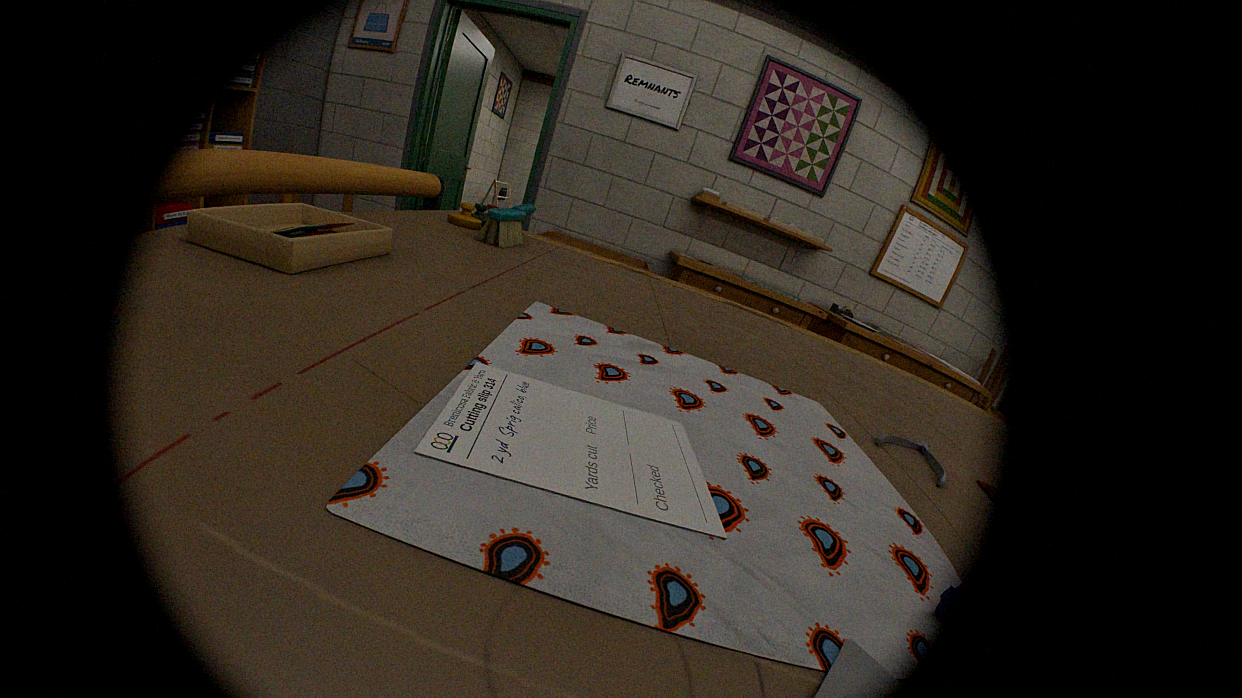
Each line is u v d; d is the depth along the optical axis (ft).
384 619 0.349
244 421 0.508
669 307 2.188
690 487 0.677
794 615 0.485
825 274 7.986
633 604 0.441
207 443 0.452
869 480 0.936
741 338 2.034
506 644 0.364
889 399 1.934
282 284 0.948
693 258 7.916
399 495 0.483
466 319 1.098
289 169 1.679
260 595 0.326
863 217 7.380
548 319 1.312
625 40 6.853
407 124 8.130
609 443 0.726
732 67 6.741
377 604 0.359
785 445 0.970
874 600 0.545
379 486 0.486
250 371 0.607
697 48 6.703
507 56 16.360
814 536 0.657
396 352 0.811
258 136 6.882
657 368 1.197
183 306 0.712
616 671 0.369
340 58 7.668
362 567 0.388
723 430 0.939
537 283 1.751
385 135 8.285
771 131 7.056
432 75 7.773
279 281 0.959
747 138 7.192
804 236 7.318
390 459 0.533
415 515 0.464
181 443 0.436
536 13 6.863
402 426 0.608
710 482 0.718
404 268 1.365
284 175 1.659
